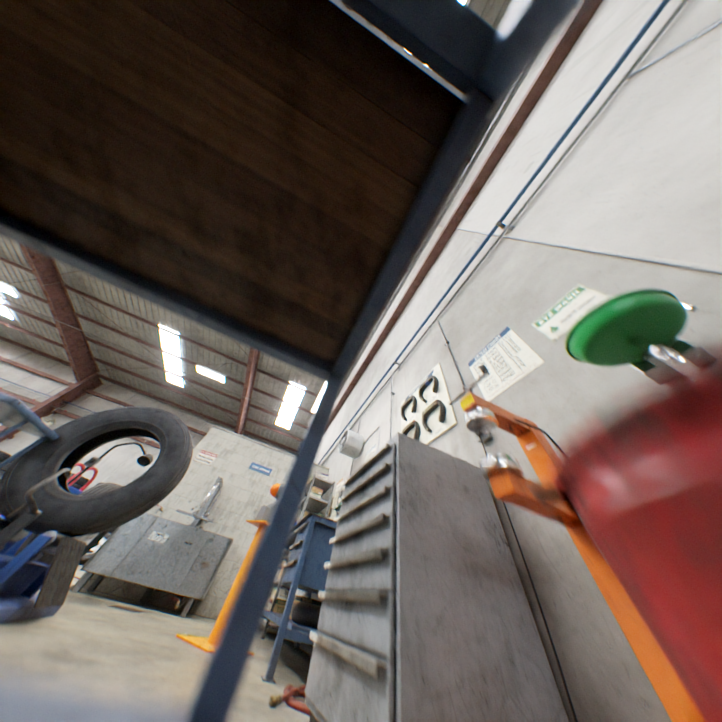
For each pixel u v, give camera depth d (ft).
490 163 10.953
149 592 9.185
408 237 1.275
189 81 1.117
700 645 0.367
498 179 9.892
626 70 5.139
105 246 1.787
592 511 0.578
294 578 4.973
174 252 1.720
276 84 1.075
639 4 5.776
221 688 0.707
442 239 13.333
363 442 11.639
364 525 3.029
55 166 1.472
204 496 12.419
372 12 0.859
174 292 1.962
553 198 5.606
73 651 3.062
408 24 0.833
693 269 2.642
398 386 10.339
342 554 3.520
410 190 1.244
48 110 1.288
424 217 1.203
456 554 2.620
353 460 11.911
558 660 2.167
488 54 0.847
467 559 2.635
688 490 0.393
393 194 1.268
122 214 1.600
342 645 2.324
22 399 34.399
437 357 7.838
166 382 39.857
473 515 3.139
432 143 1.114
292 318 1.928
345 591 2.745
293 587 4.861
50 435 4.914
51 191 1.580
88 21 1.047
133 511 4.989
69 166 1.458
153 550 8.864
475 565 2.625
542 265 4.930
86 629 4.092
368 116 1.091
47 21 1.069
